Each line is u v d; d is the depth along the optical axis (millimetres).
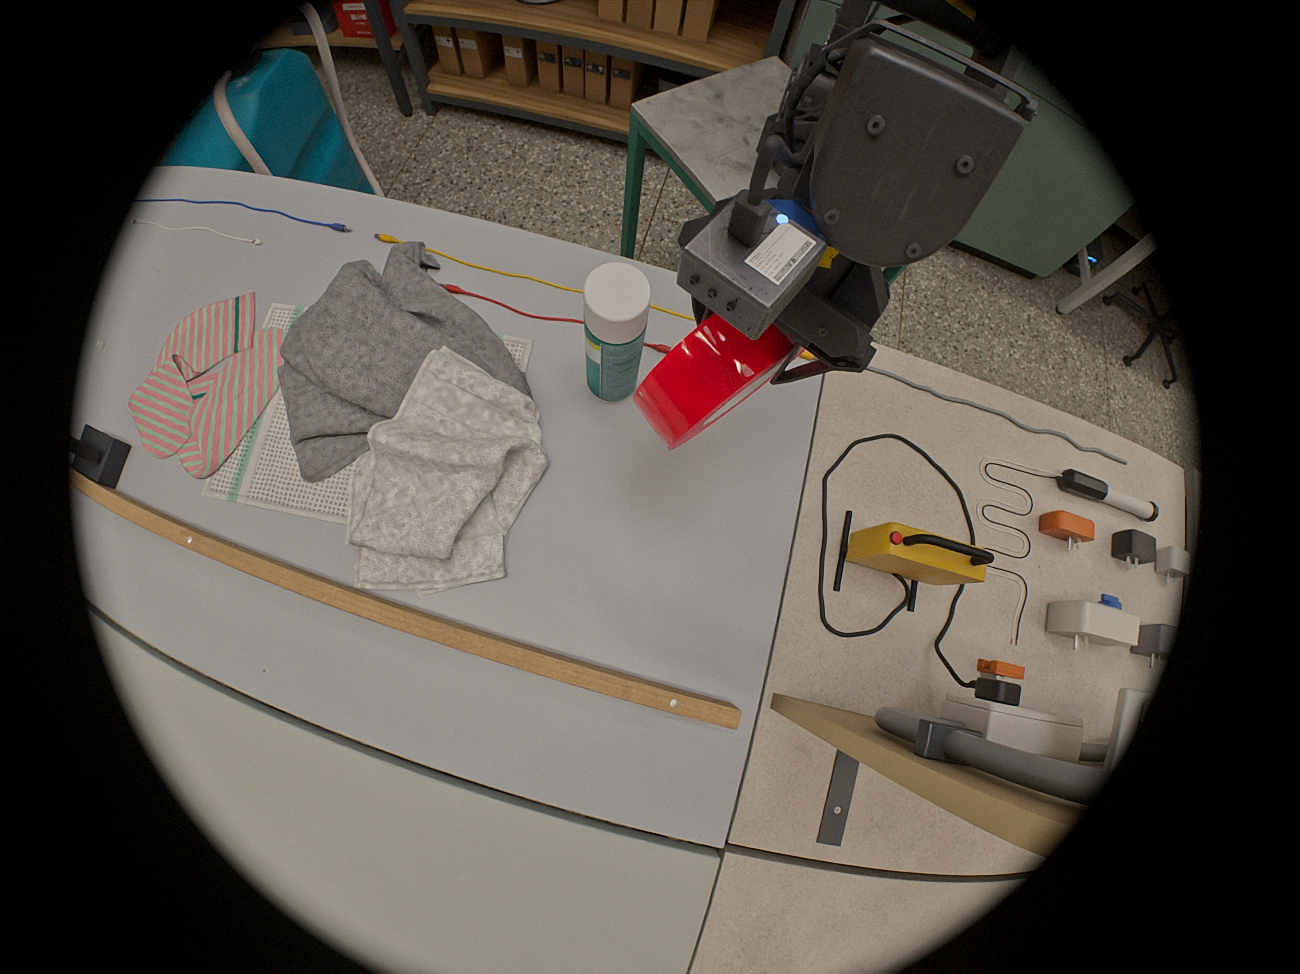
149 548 508
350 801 463
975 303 1638
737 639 537
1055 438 659
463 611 523
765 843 500
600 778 490
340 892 435
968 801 231
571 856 467
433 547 503
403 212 649
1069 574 606
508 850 464
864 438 628
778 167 750
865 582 584
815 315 245
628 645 527
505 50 1462
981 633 578
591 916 452
